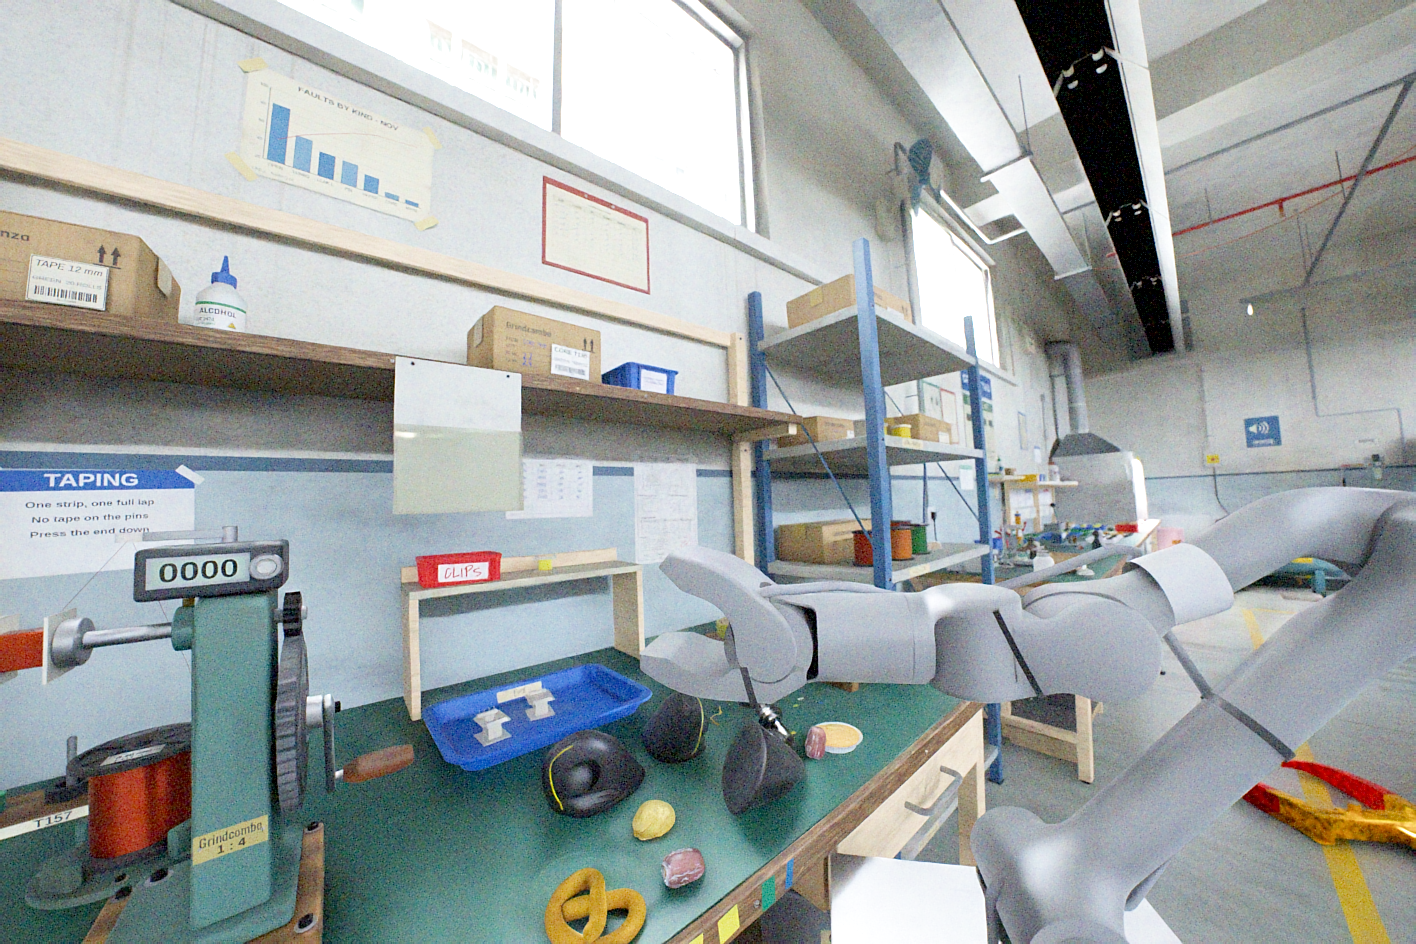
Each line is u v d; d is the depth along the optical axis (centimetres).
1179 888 110.3
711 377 140.4
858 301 119.0
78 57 60.0
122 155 62.6
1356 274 318.2
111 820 39.3
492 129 97.5
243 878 30.0
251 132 72.4
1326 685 24.9
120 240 48.7
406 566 82.6
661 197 127.3
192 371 59.5
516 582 83.5
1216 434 459.1
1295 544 25.9
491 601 94.4
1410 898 101.4
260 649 32.8
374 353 61.5
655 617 121.0
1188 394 476.3
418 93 87.1
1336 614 25.8
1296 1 183.0
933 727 64.4
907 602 31.6
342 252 80.7
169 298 57.5
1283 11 186.0
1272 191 321.7
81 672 57.3
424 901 37.0
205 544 32.7
